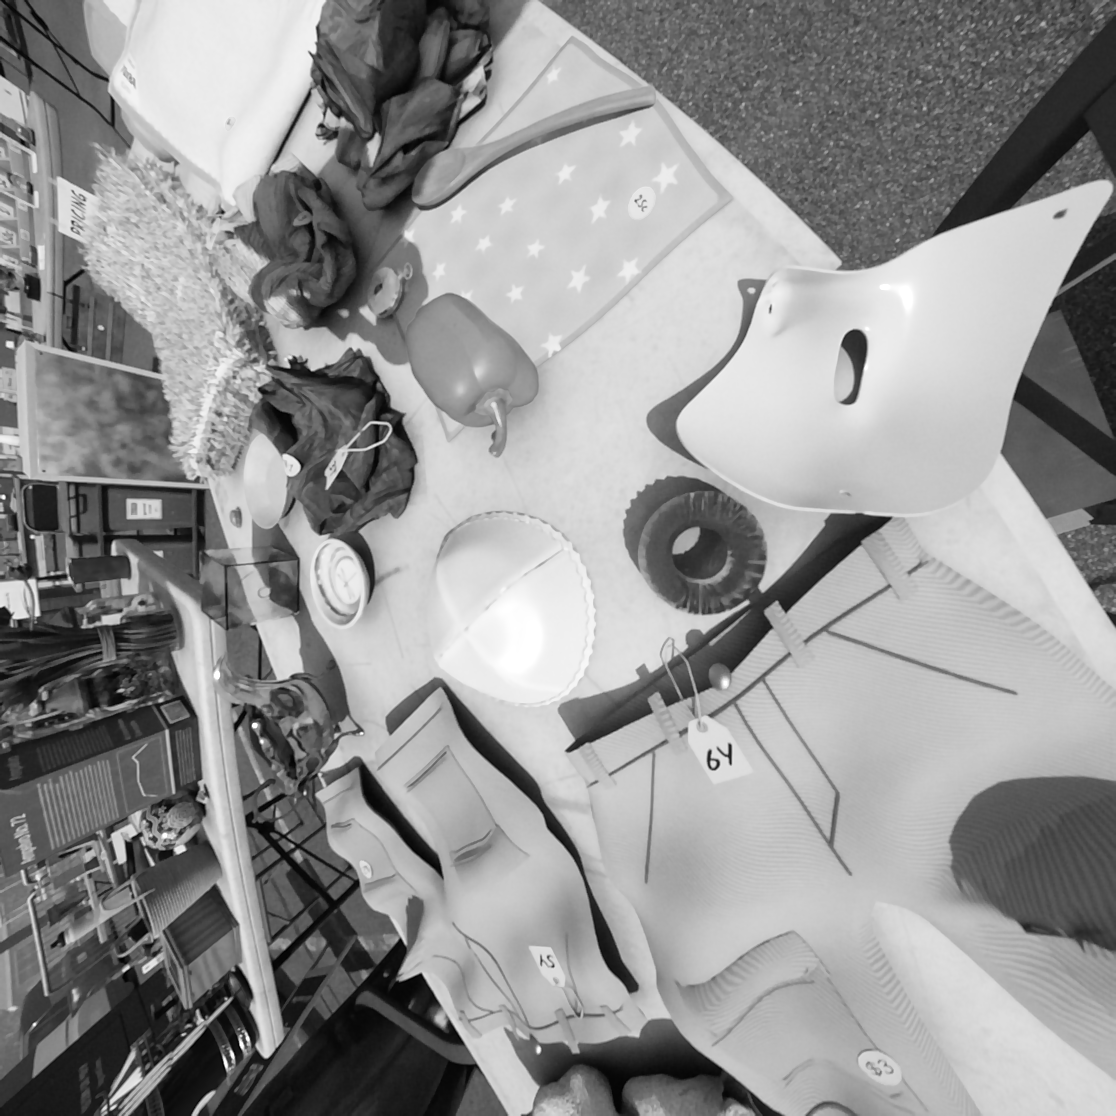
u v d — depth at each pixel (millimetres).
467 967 307
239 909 652
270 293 275
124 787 496
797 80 700
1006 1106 152
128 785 501
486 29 231
